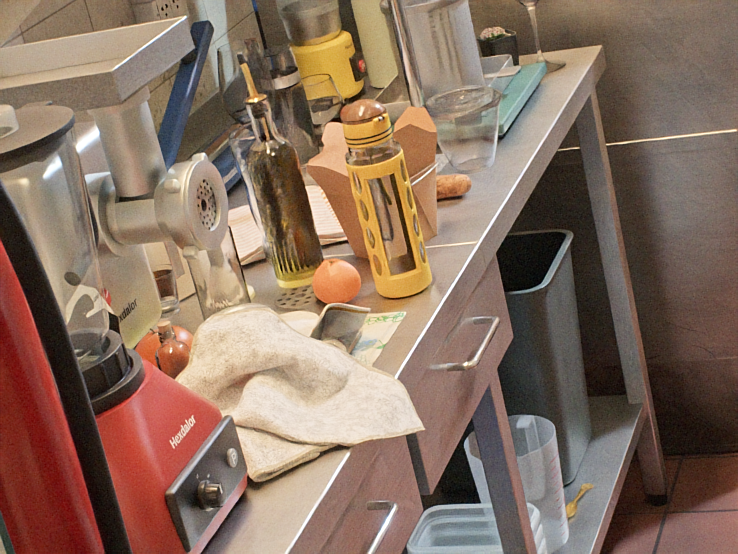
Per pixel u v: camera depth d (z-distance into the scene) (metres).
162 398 1.644
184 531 1.588
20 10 2.358
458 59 2.684
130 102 1.926
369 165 2.062
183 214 1.935
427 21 2.653
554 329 2.861
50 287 0.929
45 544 0.961
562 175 3.238
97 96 1.845
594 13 3.088
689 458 3.401
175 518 1.582
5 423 0.934
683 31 3.054
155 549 1.577
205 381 1.870
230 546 1.654
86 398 0.955
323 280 2.135
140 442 1.591
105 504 0.977
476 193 2.420
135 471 1.575
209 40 2.683
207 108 2.979
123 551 0.991
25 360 0.948
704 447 3.390
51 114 1.576
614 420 3.140
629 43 3.093
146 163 1.957
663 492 3.244
